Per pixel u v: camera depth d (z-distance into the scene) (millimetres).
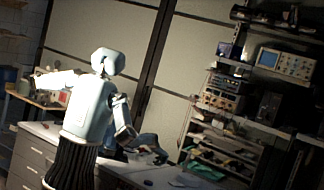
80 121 2873
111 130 3315
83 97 2869
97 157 3327
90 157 2956
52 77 3149
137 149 4058
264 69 2987
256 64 2977
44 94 4170
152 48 3928
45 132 3603
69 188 2926
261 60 2967
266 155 3246
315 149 3207
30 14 7696
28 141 3651
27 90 4279
